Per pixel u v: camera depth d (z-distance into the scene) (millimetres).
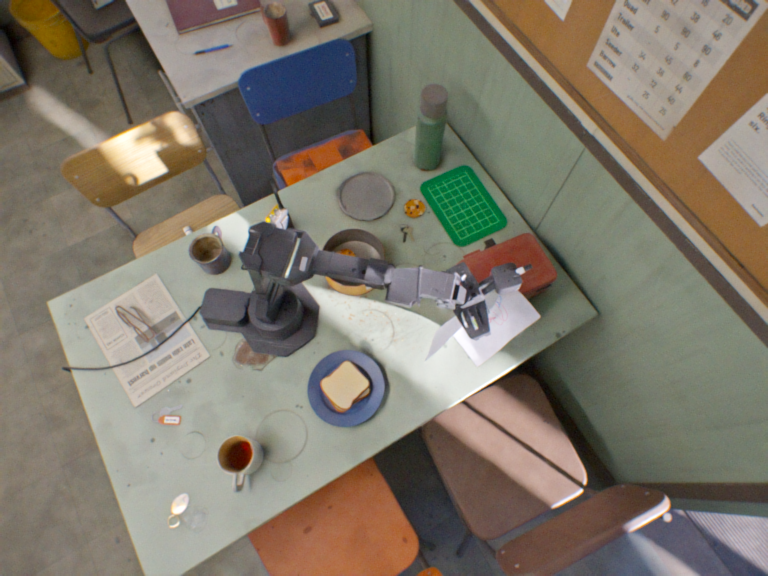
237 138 1798
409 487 1802
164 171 1525
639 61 811
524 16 996
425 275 818
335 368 1213
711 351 1009
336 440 1153
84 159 1358
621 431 1521
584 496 1800
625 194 1007
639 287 1111
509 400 1481
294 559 1315
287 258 852
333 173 1434
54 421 1873
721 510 1255
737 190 769
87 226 2190
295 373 1211
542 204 1287
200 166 2319
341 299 1286
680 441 1266
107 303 1273
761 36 635
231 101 1644
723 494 1204
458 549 1729
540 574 977
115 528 1738
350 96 1731
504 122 1264
